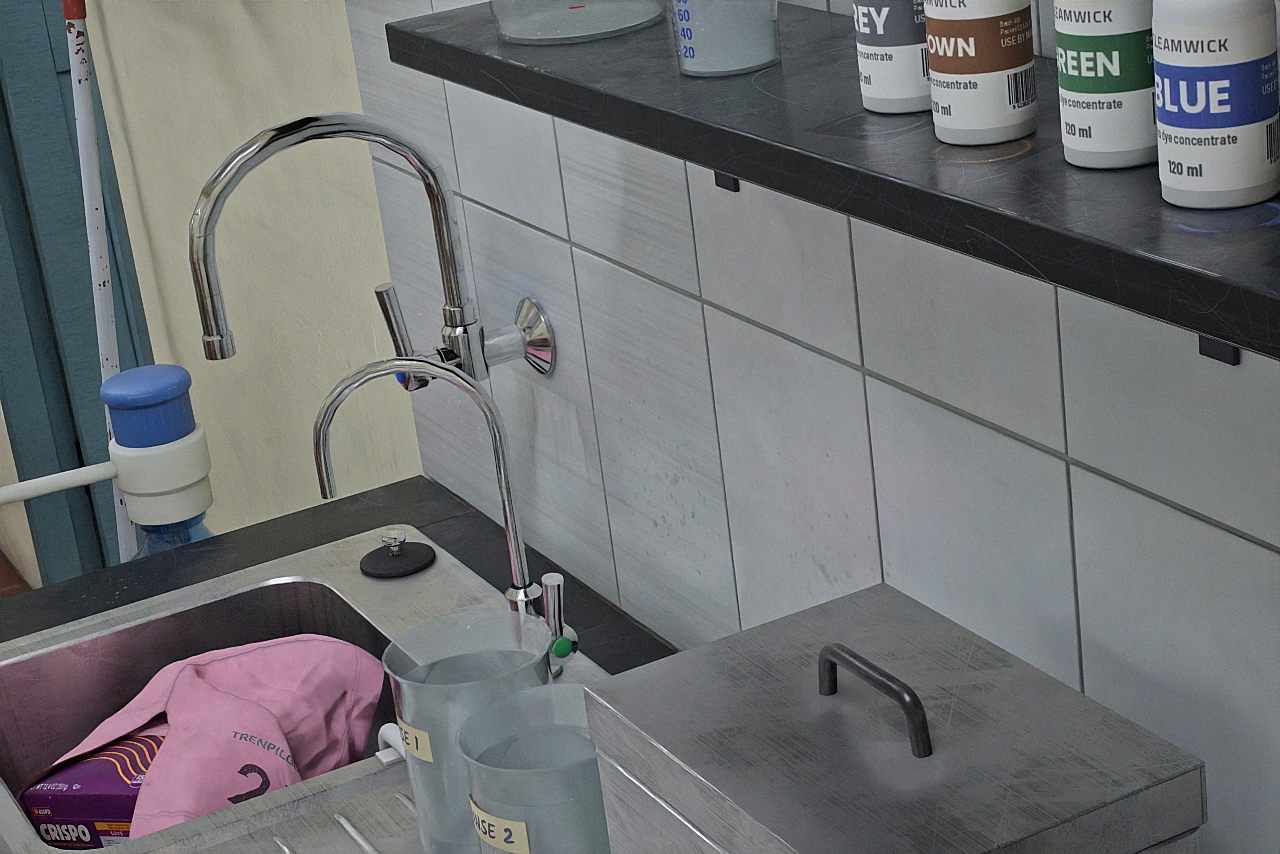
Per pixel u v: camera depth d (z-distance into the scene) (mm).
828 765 1144
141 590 2063
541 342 1876
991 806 1090
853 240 1429
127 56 2803
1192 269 867
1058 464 1299
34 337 4105
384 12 2010
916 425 1421
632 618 1906
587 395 1847
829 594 1579
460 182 1960
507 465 1754
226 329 1771
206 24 2492
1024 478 1333
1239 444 1156
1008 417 1331
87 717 1994
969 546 1405
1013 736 1148
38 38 3941
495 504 2092
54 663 1972
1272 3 911
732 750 1169
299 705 1835
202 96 2575
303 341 2489
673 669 1259
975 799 1098
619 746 1230
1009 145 1056
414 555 2035
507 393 1995
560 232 1808
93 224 2925
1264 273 852
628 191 1685
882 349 1433
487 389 2034
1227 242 890
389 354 2258
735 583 1705
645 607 1858
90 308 4098
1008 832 1067
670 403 1718
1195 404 1178
